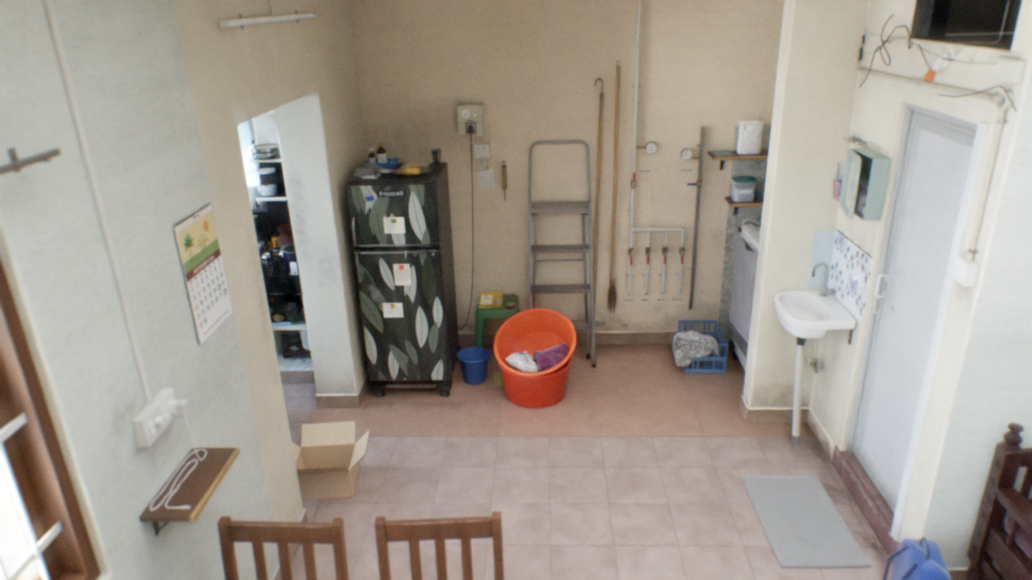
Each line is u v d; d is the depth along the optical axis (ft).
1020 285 8.683
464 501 12.531
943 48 9.414
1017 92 7.952
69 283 6.150
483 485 12.923
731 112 15.707
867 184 11.359
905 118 10.624
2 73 5.418
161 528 7.445
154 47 7.537
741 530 11.654
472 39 15.365
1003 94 8.139
